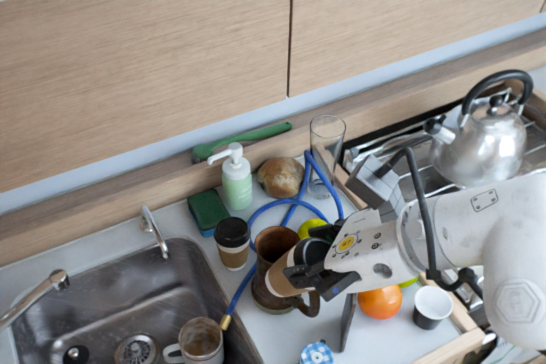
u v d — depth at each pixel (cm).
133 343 109.4
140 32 74.5
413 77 136.3
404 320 94.4
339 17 89.6
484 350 103.1
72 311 107.9
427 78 136.0
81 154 83.9
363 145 123.3
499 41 145.9
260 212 110.1
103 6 69.6
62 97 75.7
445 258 52.2
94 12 69.6
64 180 108.7
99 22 70.8
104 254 104.3
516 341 44.2
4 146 76.7
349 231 62.0
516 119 111.7
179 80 83.0
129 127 84.6
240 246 94.1
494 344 104.0
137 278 110.7
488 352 107.0
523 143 111.4
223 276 100.7
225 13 78.8
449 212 51.3
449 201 52.1
